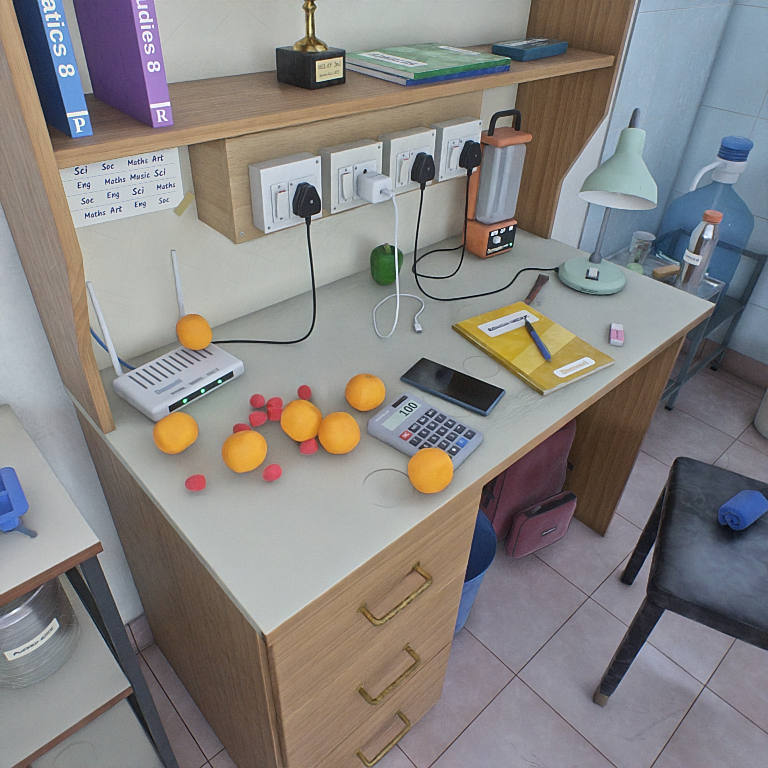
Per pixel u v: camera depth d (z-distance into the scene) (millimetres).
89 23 705
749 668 1430
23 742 842
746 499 1171
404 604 807
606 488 1643
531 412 956
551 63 1103
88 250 893
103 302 947
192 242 1004
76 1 709
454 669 1401
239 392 966
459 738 1283
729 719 1335
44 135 587
